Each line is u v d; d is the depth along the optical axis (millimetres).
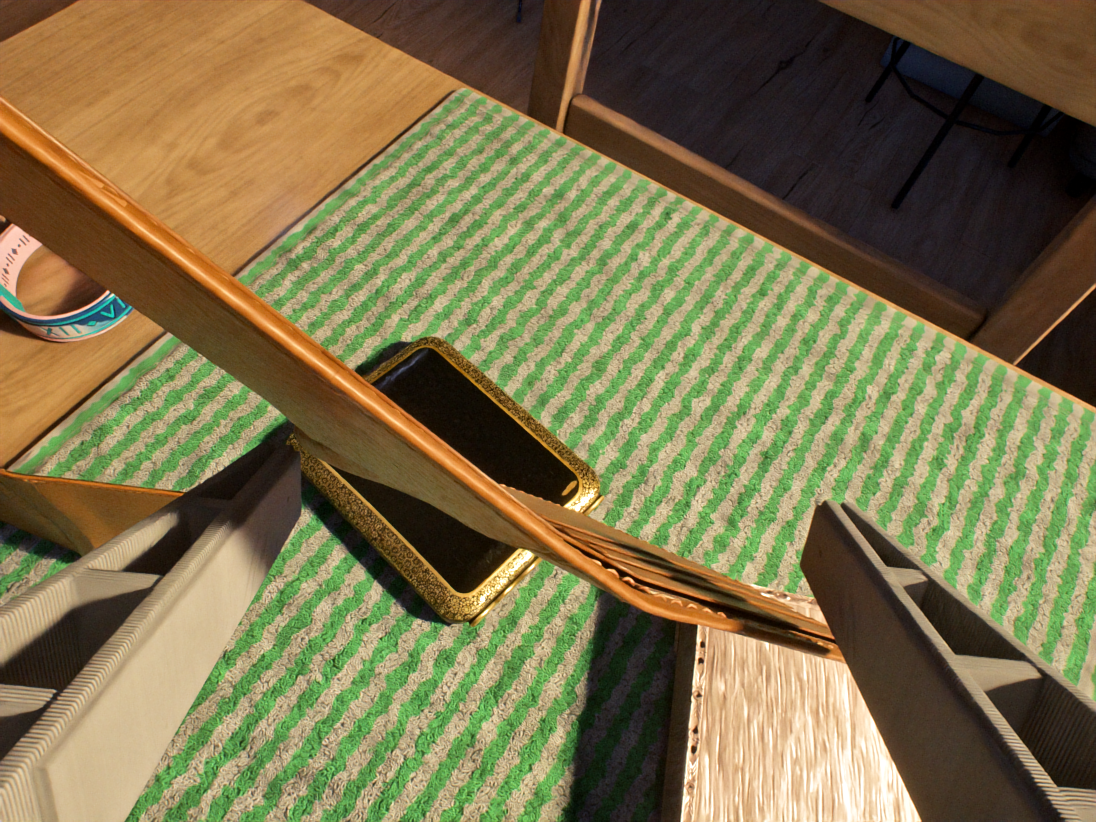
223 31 465
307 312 360
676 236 405
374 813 258
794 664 267
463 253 387
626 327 372
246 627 285
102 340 348
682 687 281
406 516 297
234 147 416
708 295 386
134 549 74
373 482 303
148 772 63
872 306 392
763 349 372
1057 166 1644
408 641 288
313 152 419
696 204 424
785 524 326
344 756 266
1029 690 69
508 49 1685
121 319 345
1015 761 58
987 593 318
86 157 403
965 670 68
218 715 269
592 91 1637
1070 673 303
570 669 288
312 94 443
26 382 334
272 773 262
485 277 380
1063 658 306
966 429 358
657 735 278
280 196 401
